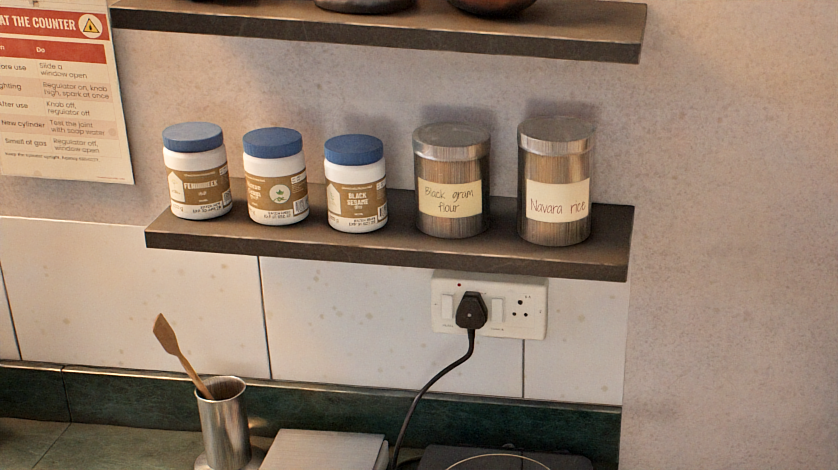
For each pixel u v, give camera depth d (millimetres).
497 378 1999
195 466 1969
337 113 1789
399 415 2022
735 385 1983
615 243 1703
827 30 1690
